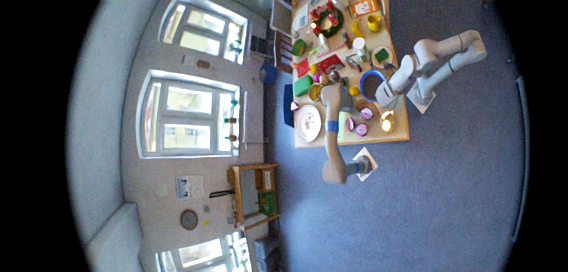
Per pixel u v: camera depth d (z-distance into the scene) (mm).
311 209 1951
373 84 734
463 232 552
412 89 563
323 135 997
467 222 538
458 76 644
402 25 1012
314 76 978
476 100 509
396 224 1147
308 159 1998
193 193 1574
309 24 1069
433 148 919
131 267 344
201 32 1745
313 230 1917
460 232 582
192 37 1634
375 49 692
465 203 598
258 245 2135
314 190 1921
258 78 2454
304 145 1117
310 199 1966
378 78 711
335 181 407
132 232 589
